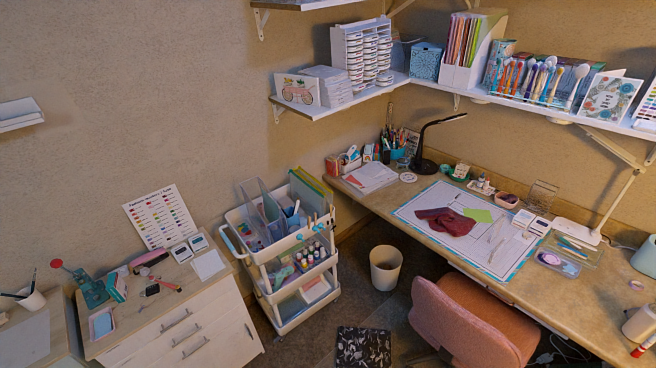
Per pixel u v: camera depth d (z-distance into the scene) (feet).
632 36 3.478
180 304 3.801
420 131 6.442
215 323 4.432
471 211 5.100
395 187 5.813
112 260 4.233
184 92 3.900
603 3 3.542
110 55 3.257
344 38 4.014
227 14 3.833
